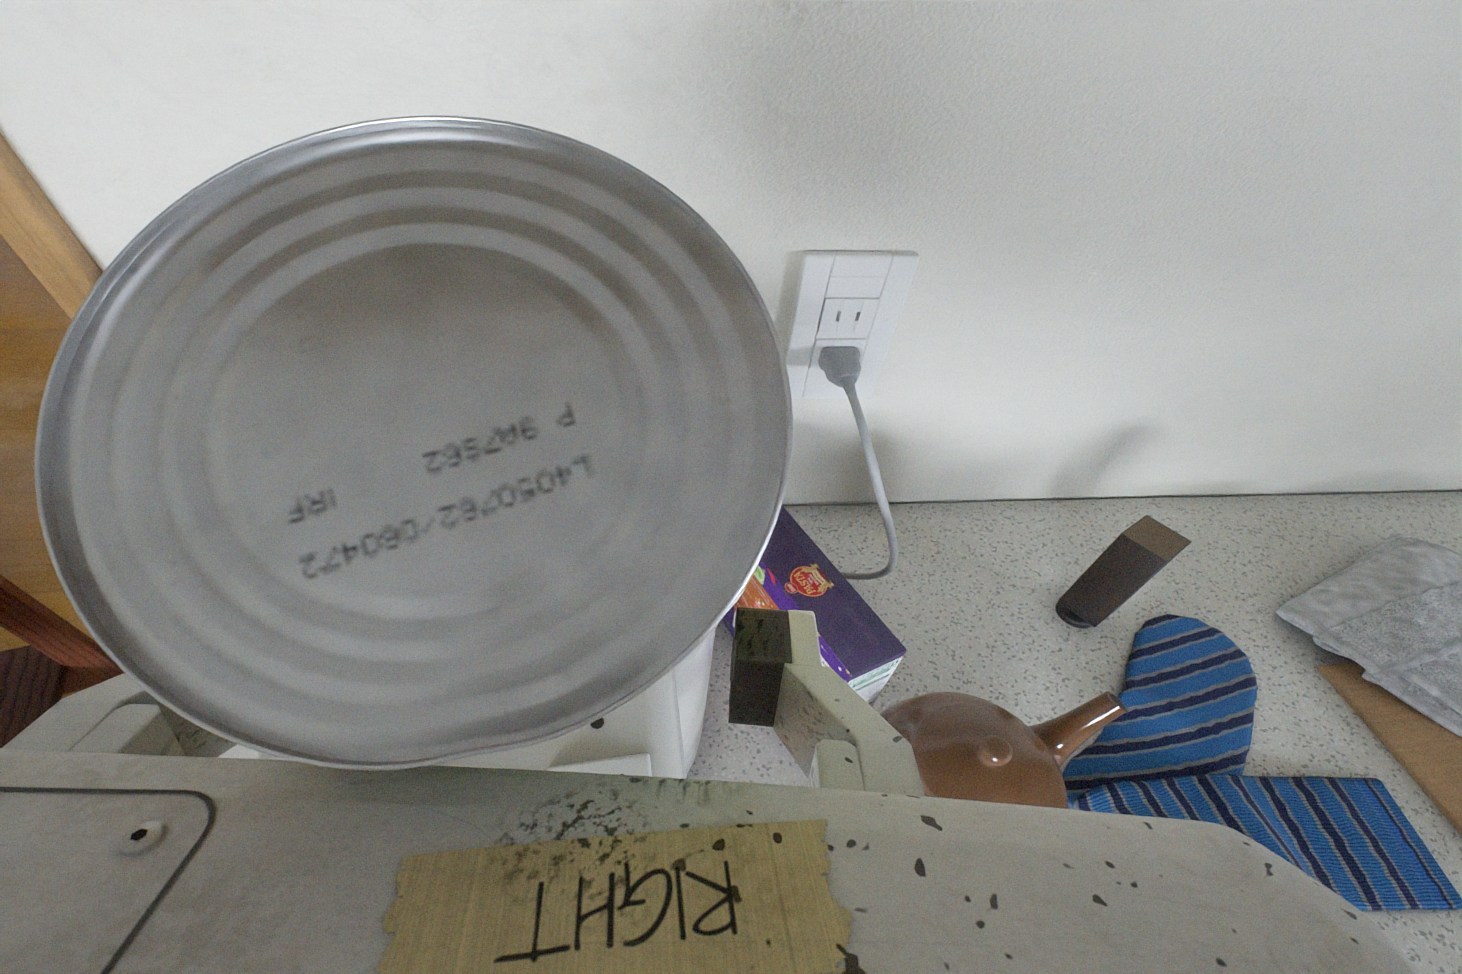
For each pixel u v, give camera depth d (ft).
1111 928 0.236
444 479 0.234
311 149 0.256
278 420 0.238
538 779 0.272
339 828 0.248
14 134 1.091
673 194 0.244
